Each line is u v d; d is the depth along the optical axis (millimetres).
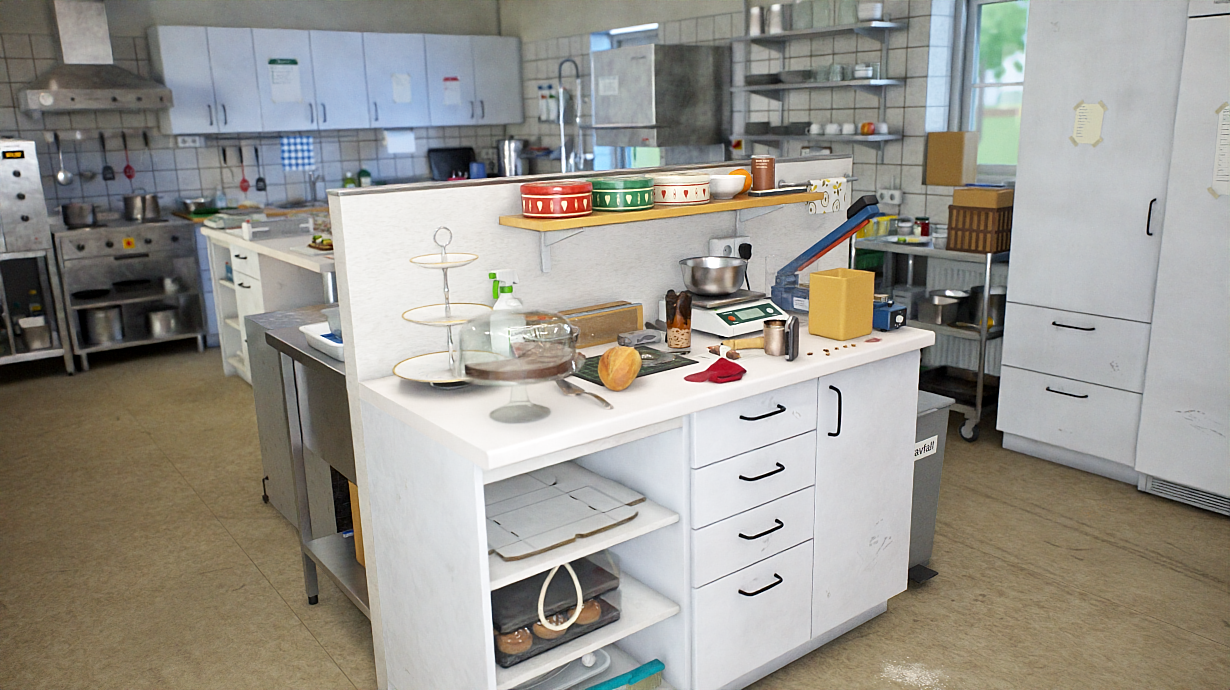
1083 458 3838
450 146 7801
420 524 2015
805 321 2677
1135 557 3102
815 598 2465
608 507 2157
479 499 1775
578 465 2450
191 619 2869
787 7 5360
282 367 2740
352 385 2213
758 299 2657
